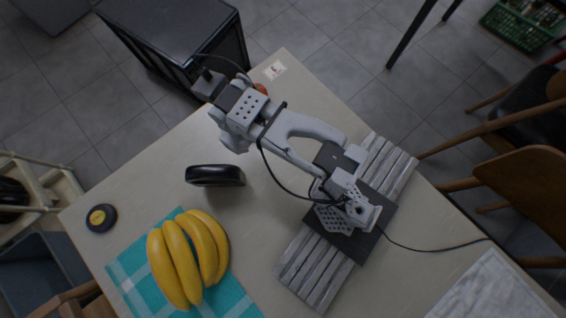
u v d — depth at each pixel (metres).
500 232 1.208
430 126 1.369
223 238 0.476
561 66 1.474
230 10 1.074
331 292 0.439
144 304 0.470
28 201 0.989
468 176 1.288
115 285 0.480
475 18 1.579
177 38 1.034
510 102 0.909
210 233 0.455
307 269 0.450
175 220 0.472
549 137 0.862
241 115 0.254
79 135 1.366
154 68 1.400
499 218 1.227
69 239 0.988
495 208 1.128
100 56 1.514
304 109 0.586
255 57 1.505
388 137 1.352
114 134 1.367
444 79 1.453
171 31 1.044
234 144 0.332
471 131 0.999
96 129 1.376
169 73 1.276
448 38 1.536
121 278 0.483
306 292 0.439
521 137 0.881
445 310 0.464
